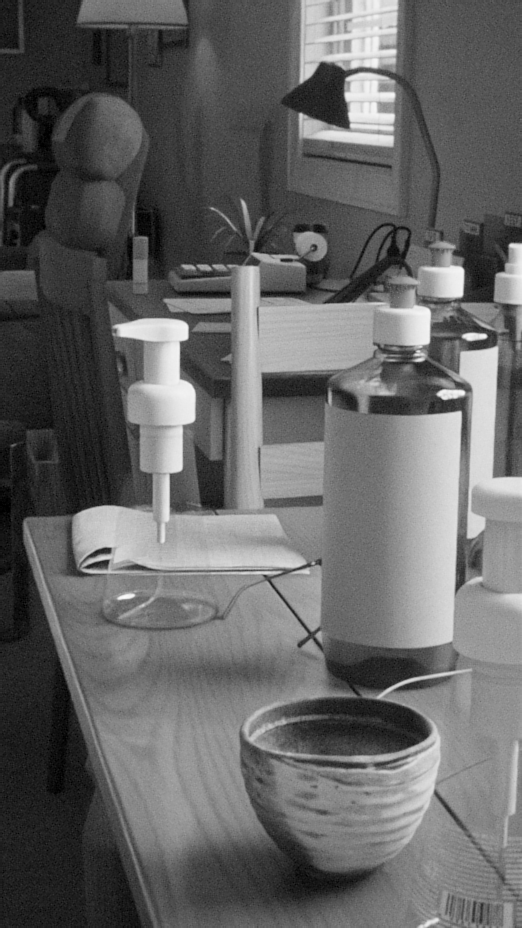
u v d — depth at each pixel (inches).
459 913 26.33
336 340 69.03
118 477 90.67
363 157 143.91
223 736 37.26
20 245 212.25
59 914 92.84
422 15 127.50
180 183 235.19
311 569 50.58
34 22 340.41
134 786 34.49
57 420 104.23
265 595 47.87
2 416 172.58
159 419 44.12
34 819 104.96
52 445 170.85
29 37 340.79
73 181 178.41
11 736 118.48
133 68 213.03
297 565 50.46
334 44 162.72
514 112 109.42
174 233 241.36
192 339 96.75
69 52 342.94
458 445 39.48
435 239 104.70
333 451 39.87
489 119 113.99
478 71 115.83
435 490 39.28
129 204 176.44
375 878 30.57
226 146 202.56
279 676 41.18
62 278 93.33
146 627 44.81
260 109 183.59
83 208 174.74
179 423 44.31
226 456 85.93
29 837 102.41
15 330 171.11
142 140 175.33
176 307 110.94
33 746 116.71
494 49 112.67
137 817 33.01
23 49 340.17
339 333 69.01
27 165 239.05
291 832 29.69
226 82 201.44
